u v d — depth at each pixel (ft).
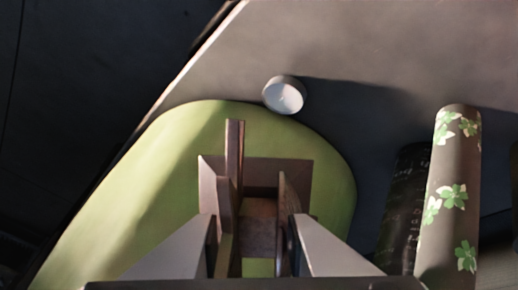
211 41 1.070
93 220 1.054
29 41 4.104
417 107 1.175
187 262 0.399
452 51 0.981
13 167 6.523
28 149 5.977
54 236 2.743
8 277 2.915
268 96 1.185
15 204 7.784
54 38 4.019
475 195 0.955
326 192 1.327
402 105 1.179
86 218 1.079
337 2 0.912
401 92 1.136
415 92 1.126
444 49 0.980
